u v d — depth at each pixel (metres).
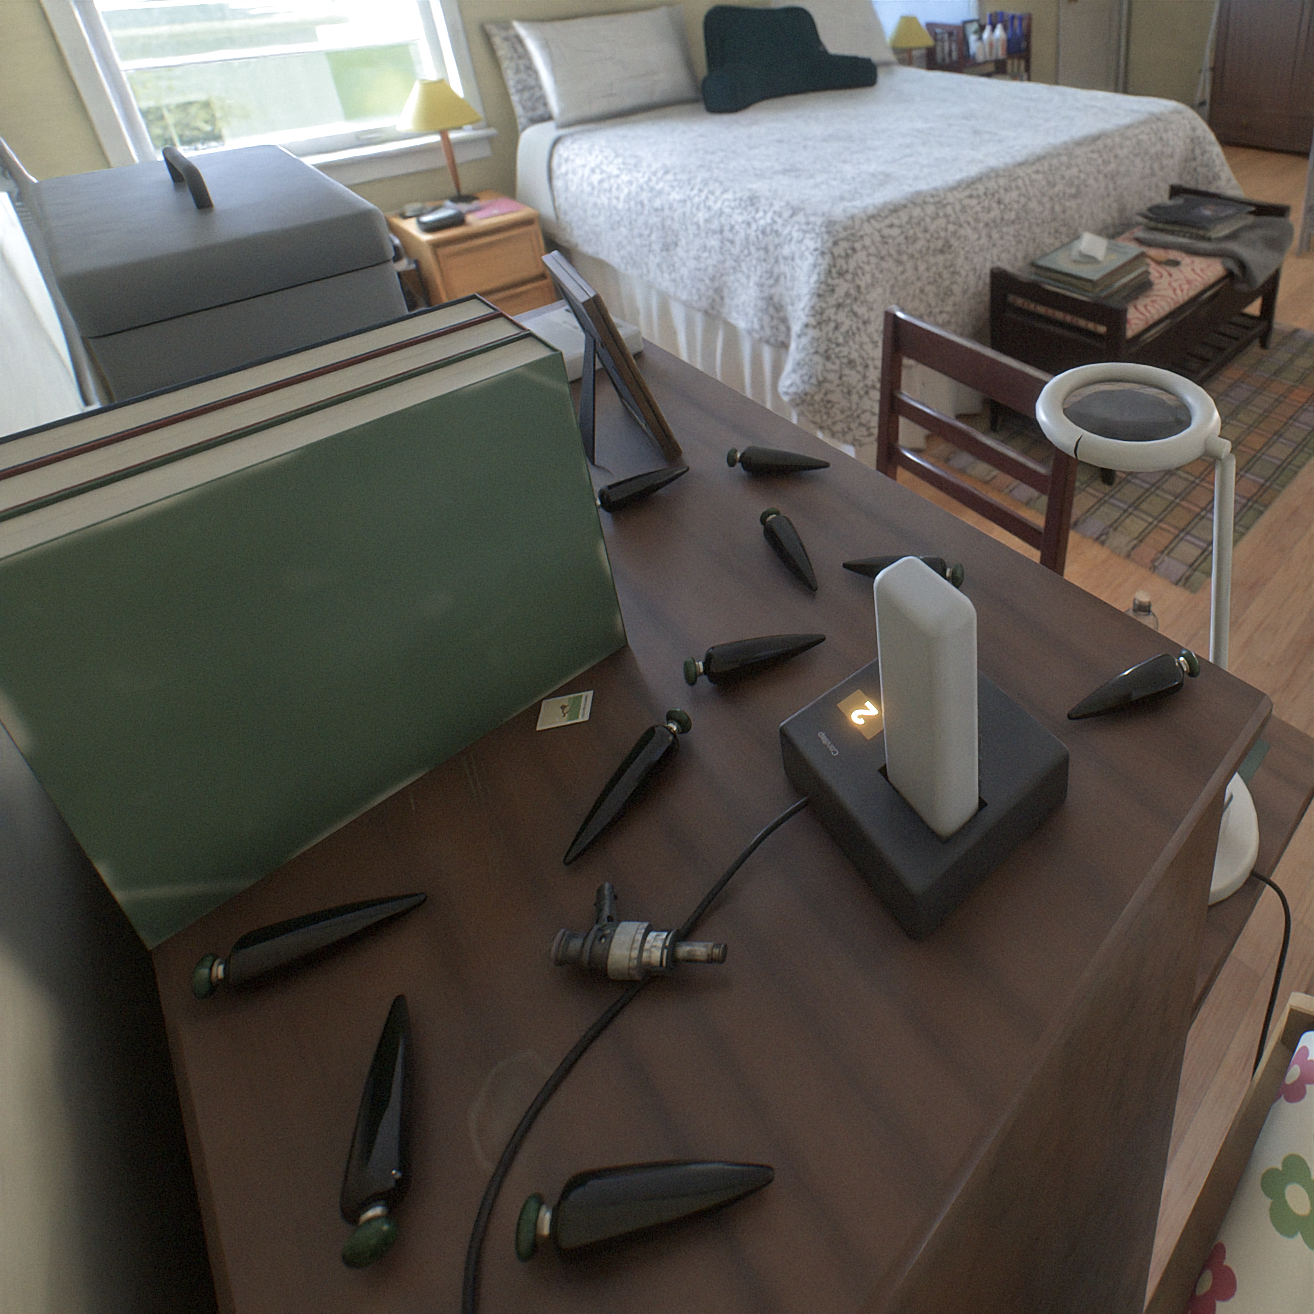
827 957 0.396
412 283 3.253
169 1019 0.383
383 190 3.222
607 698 0.532
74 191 0.673
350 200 0.630
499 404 0.466
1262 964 1.323
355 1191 0.310
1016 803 0.424
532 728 0.514
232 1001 0.386
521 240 3.173
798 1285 0.301
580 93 3.317
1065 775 0.451
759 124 3.316
